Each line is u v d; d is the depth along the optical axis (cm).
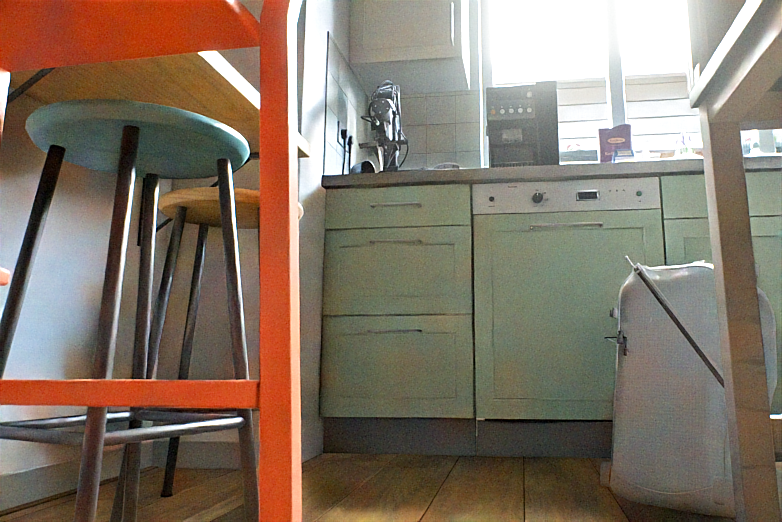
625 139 251.1
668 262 197.1
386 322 206.1
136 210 181.2
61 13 61.7
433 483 158.4
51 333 147.1
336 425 208.3
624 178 204.0
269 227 61.9
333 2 236.4
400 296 206.8
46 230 146.5
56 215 149.8
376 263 210.3
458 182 210.2
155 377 188.2
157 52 69.7
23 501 136.1
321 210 214.4
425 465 184.3
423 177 209.5
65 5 60.3
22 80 133.4
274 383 58.8
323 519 123.9
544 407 194.1
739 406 91.7
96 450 74.1
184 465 181.0
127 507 105.8
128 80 133.6
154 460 182.5
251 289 189.5
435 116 278.3
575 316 197.9
